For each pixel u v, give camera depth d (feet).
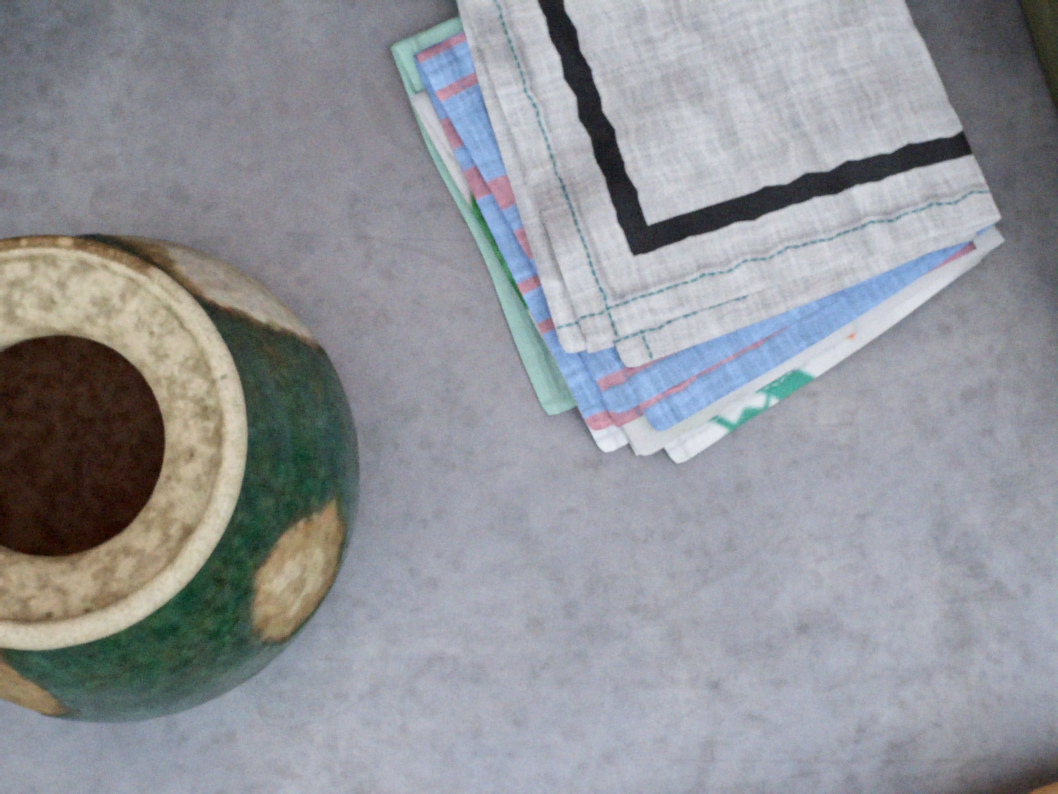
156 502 1.607
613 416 2.044
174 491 1.599
